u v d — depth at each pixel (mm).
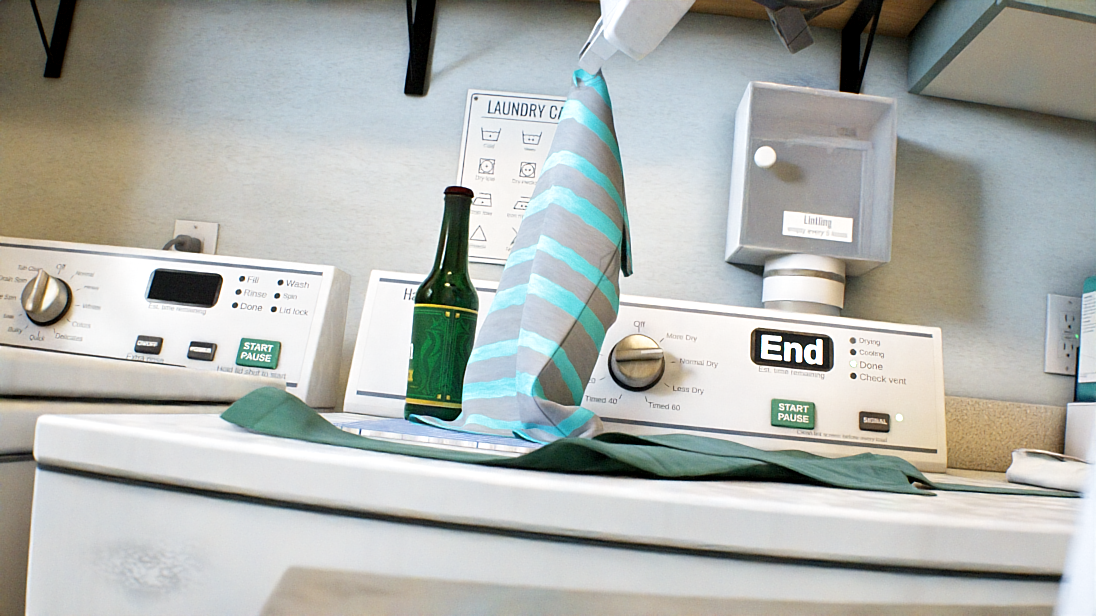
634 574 408
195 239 1269
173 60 1313
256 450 416
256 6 1314
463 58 1294
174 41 1315
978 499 551
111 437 419
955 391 1230
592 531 407
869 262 1135
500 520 409
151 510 419
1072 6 924
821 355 1015
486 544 412
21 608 481
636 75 1283
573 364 688
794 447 975
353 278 1274
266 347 1016
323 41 1305
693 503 406
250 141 1297
